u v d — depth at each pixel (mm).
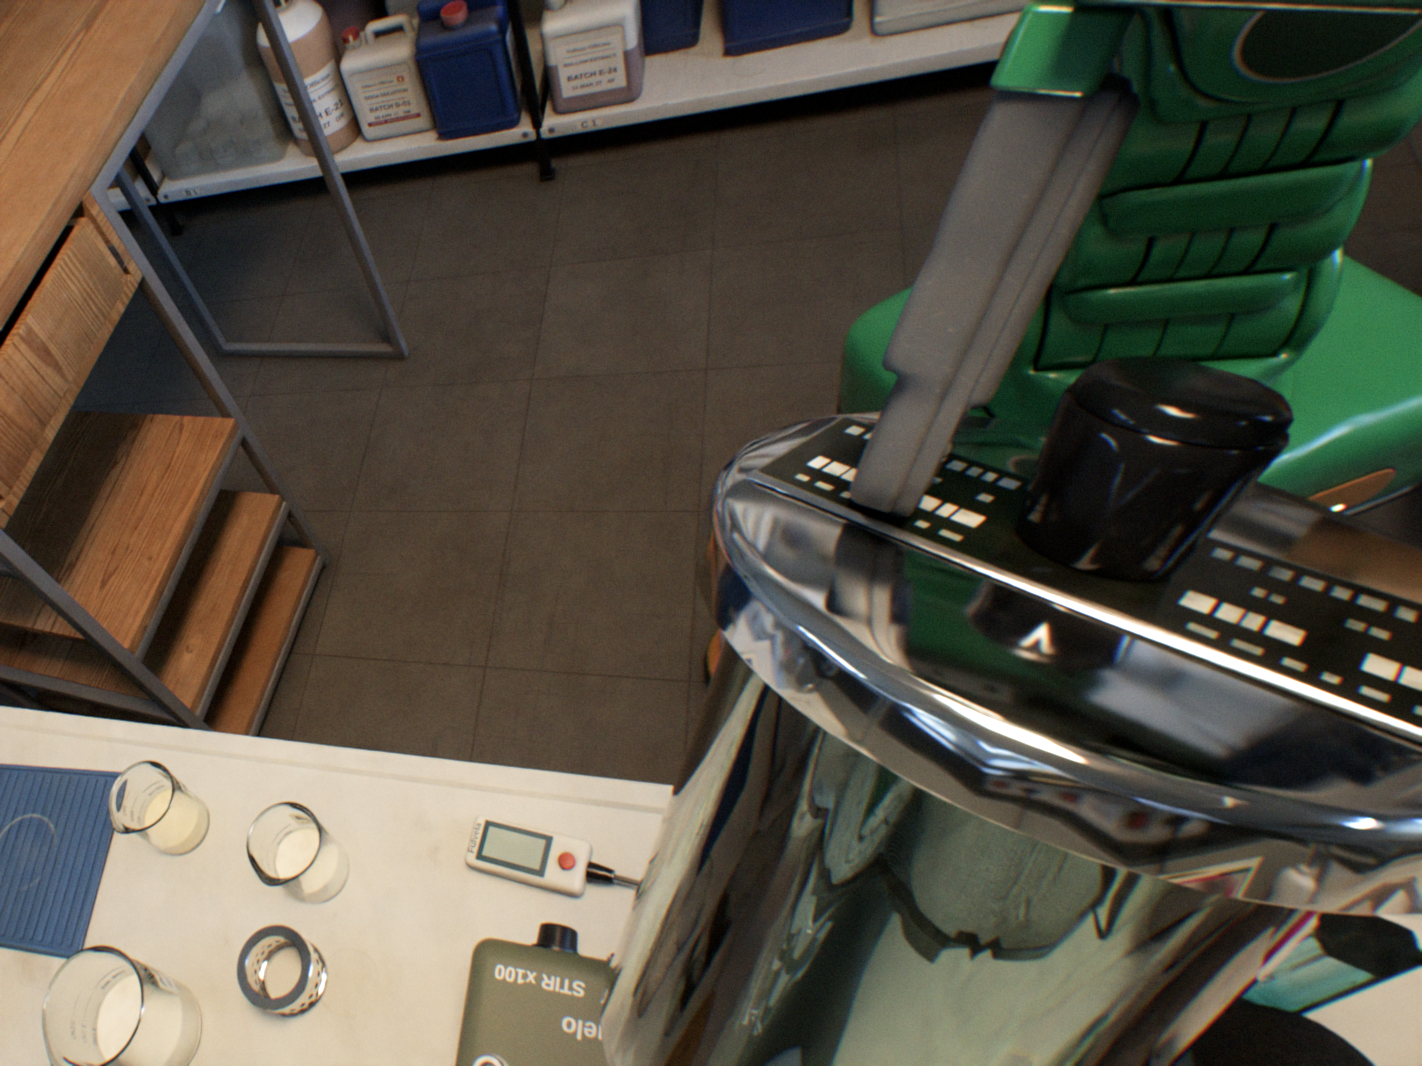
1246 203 570
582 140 2388
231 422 1632
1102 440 162
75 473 1716
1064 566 174
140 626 1475
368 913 684
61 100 1374
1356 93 510
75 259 1267
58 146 1303
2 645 1869
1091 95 140
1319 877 133
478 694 1714
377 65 2271
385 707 1771
